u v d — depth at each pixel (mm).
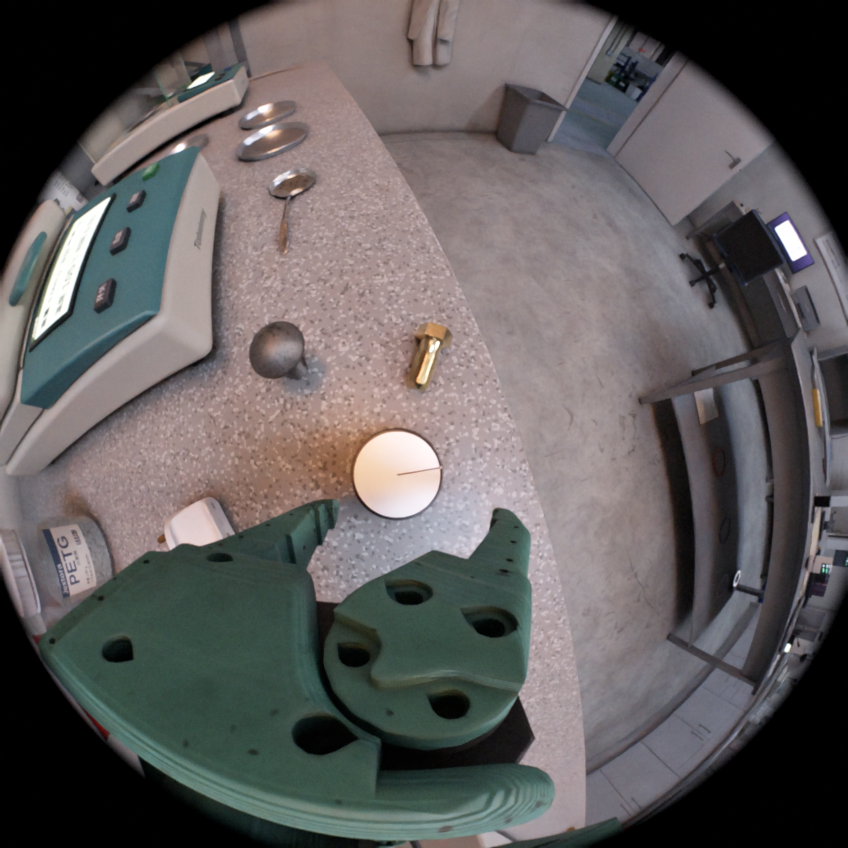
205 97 122
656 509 1112
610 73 2821
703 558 889
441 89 905
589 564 1036
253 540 55
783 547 391
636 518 1090
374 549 152
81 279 62
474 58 653
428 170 1197
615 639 1008
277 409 155
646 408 1164
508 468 167
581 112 1754
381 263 173
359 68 643
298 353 121
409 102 983
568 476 1067
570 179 1352
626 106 2520
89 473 124
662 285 1320
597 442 1102
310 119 192
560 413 1094
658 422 1167
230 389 152
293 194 169
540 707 147
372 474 136
